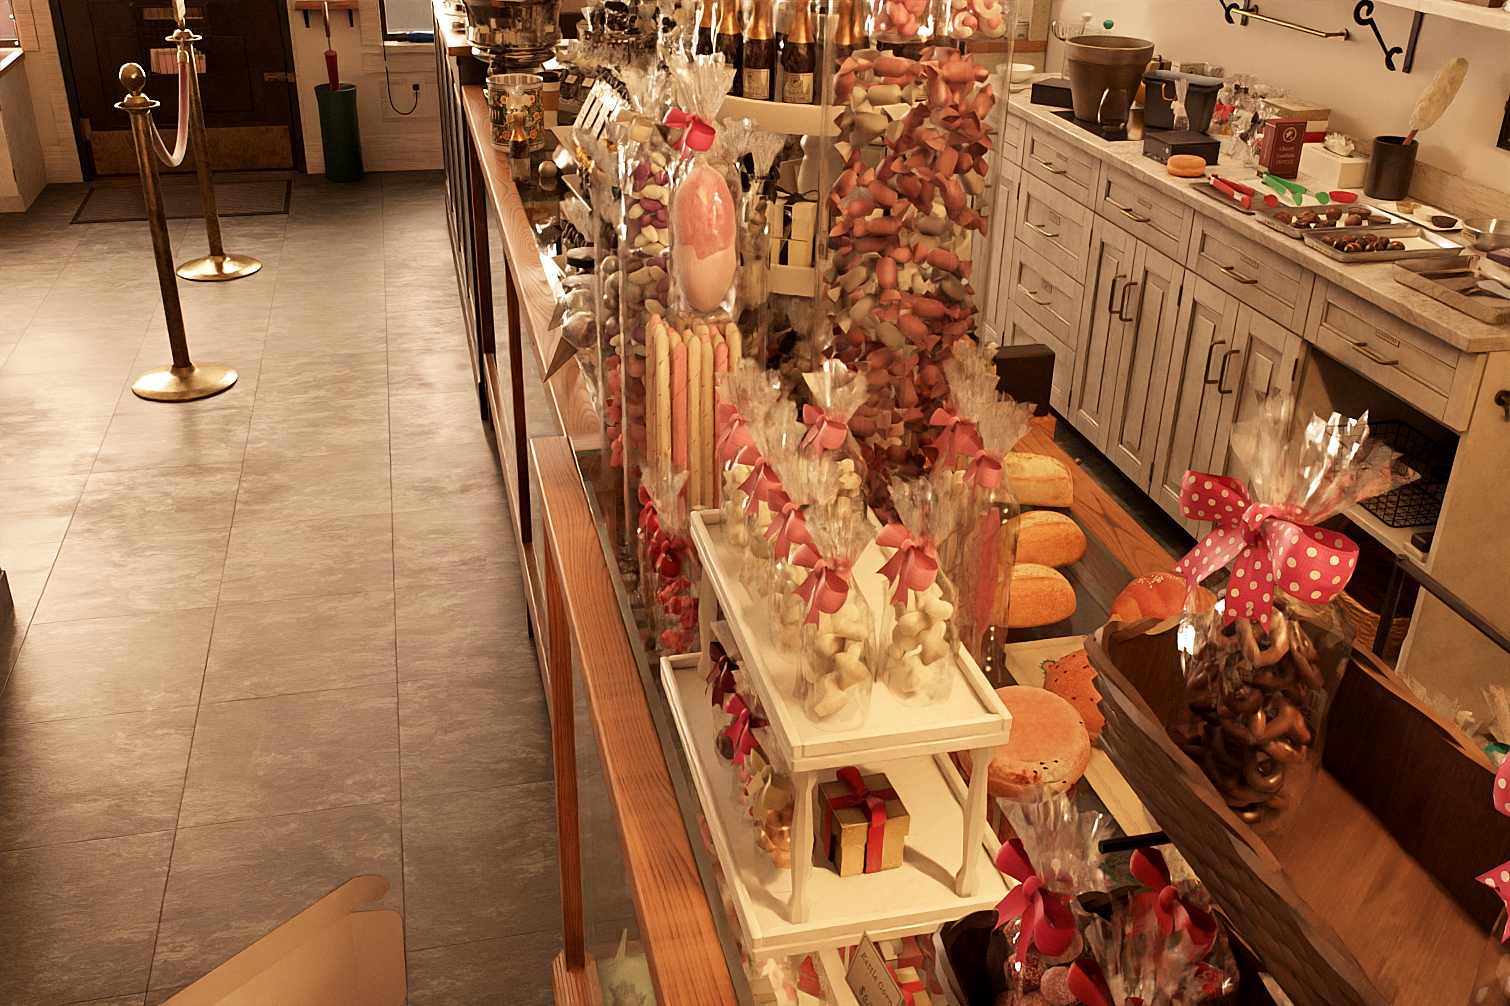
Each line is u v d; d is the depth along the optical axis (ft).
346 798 8.939
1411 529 9.614
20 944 7.778
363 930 6.699
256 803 8.878
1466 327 8.417
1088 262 13.040
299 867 8.368
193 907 8.057
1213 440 11.230
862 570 3.688
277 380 15.034
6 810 8.772
